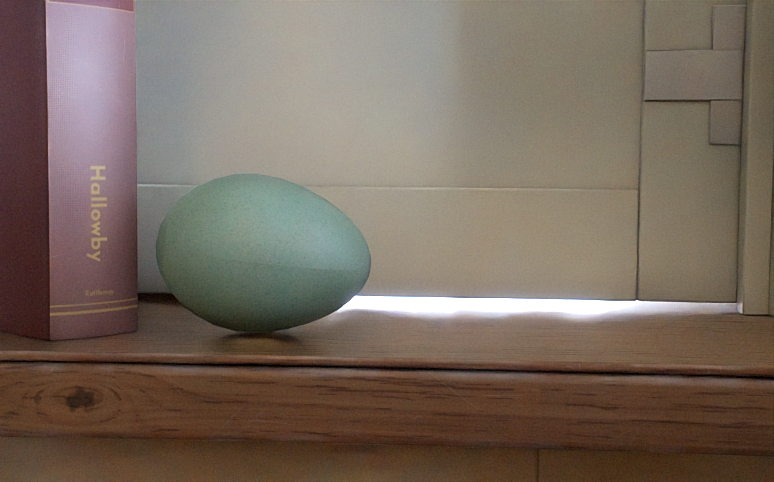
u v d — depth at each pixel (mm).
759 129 501
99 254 426
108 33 424
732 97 514
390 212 529
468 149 528
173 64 535
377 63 529
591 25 521
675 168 519
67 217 417
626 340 430
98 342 415
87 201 421
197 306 424
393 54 528
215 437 394
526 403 385
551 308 523
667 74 515
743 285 506
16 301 430
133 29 435
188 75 535
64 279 418
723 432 381
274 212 417
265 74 533
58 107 413
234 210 415
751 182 503
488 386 385
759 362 386
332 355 391
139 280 540
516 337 435
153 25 535
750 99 501
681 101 517
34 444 445
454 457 434
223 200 418
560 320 483
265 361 390
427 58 527
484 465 434
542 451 432
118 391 394
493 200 526
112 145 427
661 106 518
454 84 527
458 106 527
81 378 395
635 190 521
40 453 445
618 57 521
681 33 515
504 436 386
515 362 385
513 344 418
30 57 417
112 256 430
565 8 521
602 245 524
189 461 442
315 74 531
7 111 429
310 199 430
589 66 522
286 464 439
